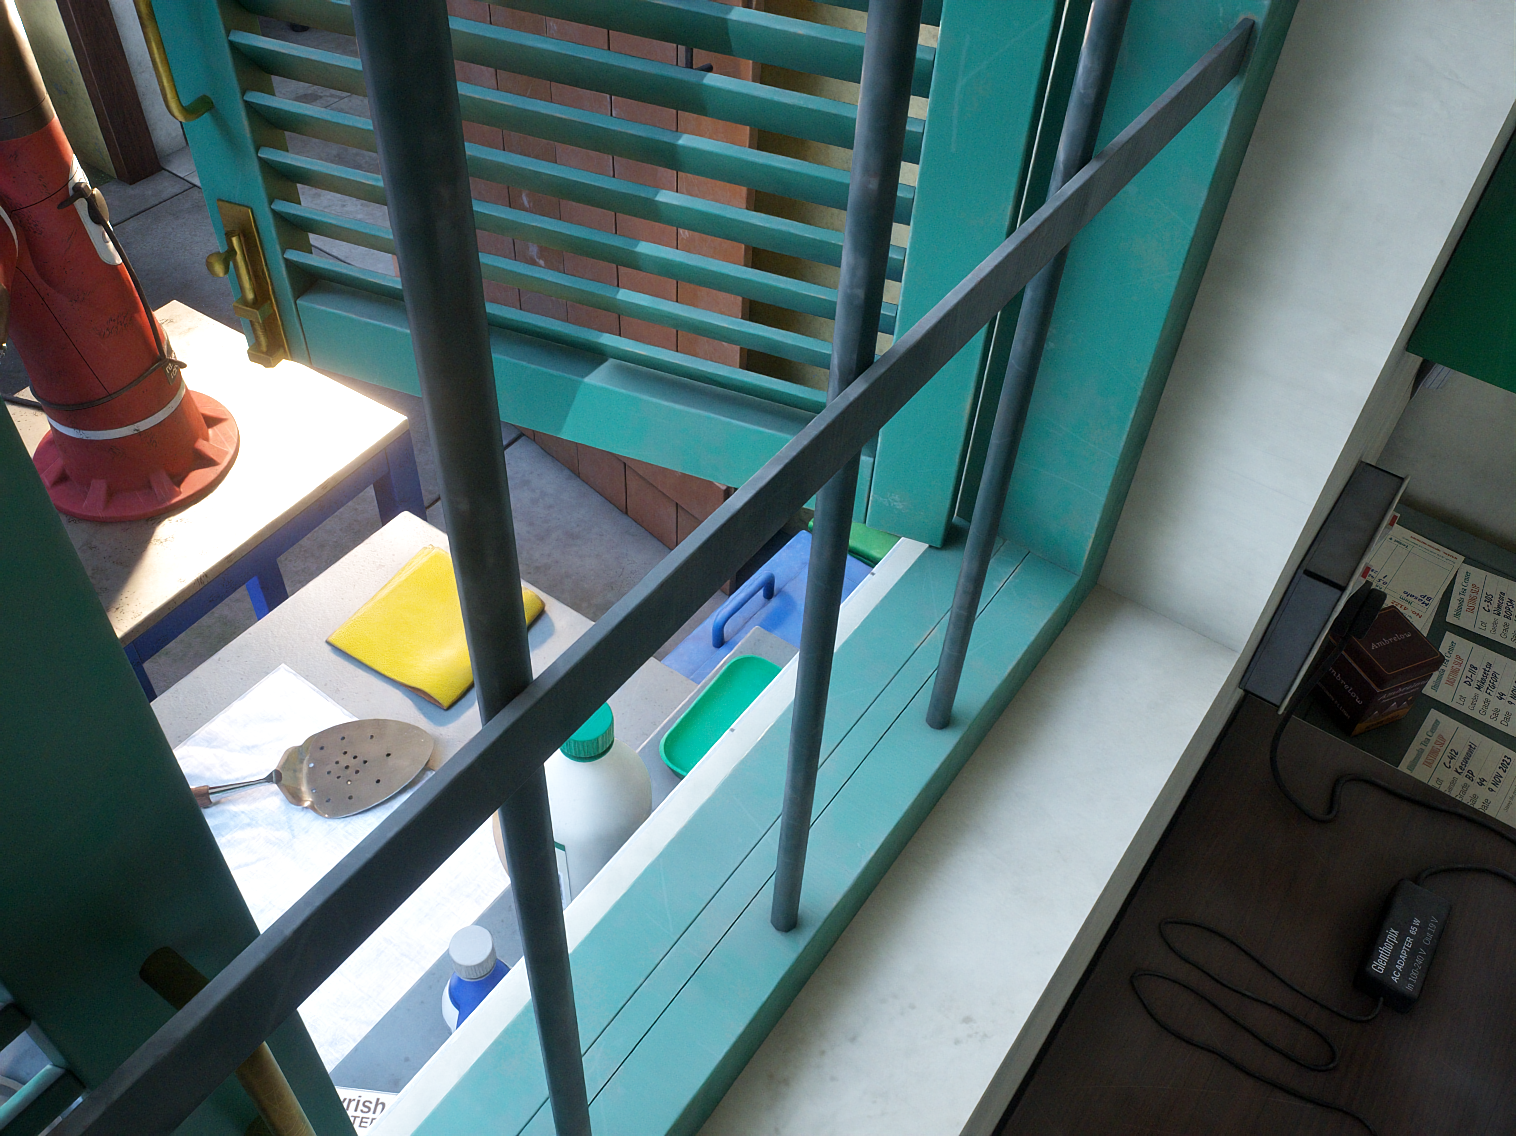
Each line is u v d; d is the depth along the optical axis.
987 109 0.545
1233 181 0.581
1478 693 1.373
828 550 0.394
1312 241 0.584
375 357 0.784
